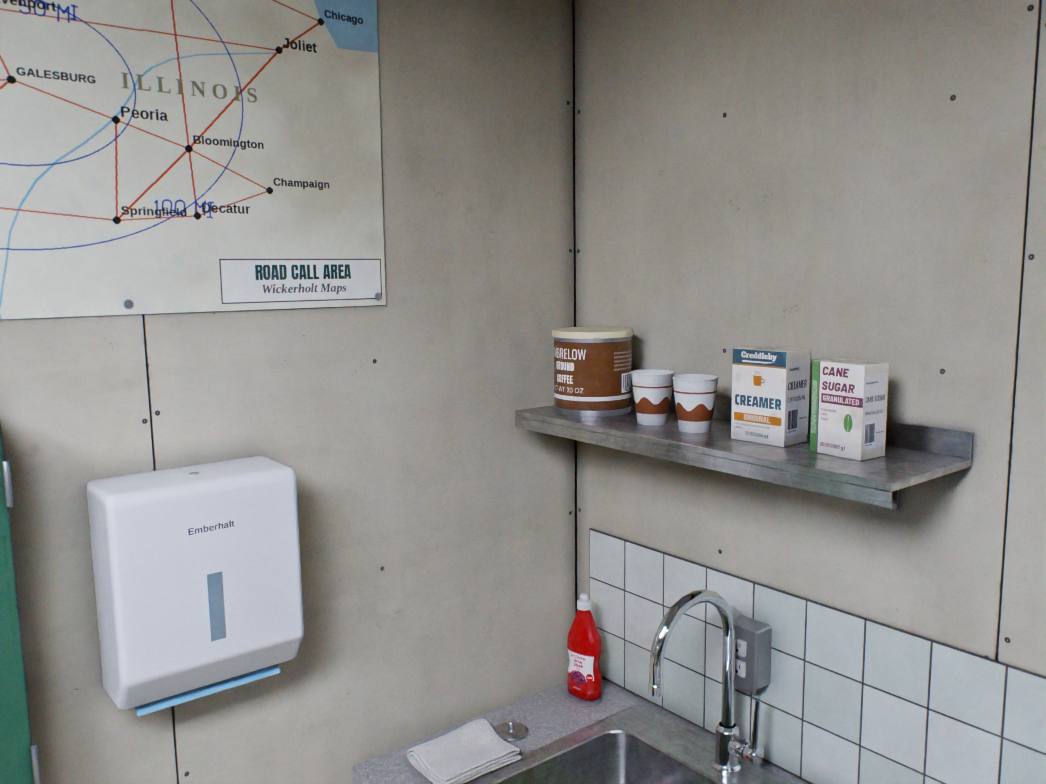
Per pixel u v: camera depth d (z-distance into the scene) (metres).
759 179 1.536
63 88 1.279
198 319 1.438
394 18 1.600
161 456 1.424
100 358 1.351
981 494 1.292
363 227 1.600
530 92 1.806
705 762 1.642
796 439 1.409
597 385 1.675
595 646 1.864
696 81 1.622
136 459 1.400
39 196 1.275
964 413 1.299
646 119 1.726
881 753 1.456
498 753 1.637
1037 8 1.171
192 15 1.379
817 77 1.431
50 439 1.320
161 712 1.466
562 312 1.921
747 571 1.642
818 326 1.474
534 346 1.883
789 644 1.578
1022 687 1.268
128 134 1.340
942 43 1.271
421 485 1.740
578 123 1.876
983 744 1.321
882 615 1.435
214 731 1.527
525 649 1.956
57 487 1.333
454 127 1.702
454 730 1.706
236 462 1.471
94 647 1.390
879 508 1.421
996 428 1.266
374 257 1.620
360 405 1.638
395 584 1.727
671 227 1.703
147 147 1.358
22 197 1.262
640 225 1.766
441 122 1.683
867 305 1.402
